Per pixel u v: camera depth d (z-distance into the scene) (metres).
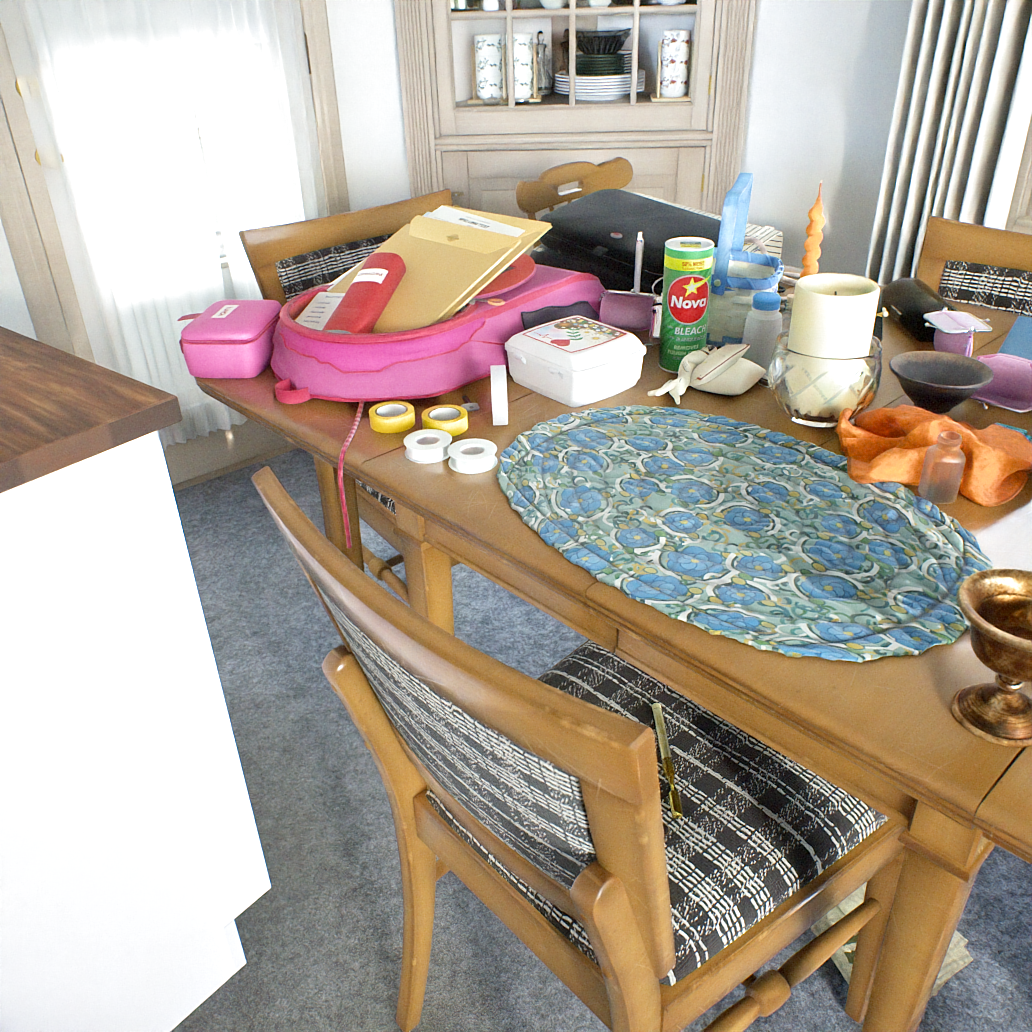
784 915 0.935
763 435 1.138
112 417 0.896
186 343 1.343
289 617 2.099
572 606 0.990
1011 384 1.185
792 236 2.631
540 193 2.158
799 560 0.901
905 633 0.800
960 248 1.585
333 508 1.536
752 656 0.788
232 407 1.340
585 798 0.633
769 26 2.460
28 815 0.998
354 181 2.650
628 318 1.460
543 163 2.688
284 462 2.767
